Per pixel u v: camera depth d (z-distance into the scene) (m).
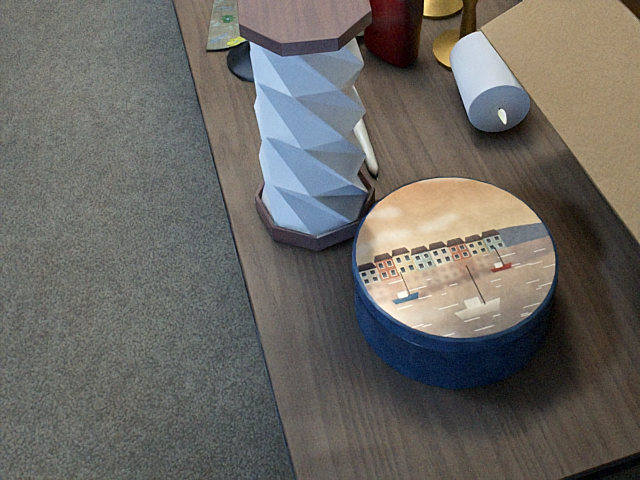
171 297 1.822
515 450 0.808
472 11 1.193
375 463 0.801
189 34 1.278
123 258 1.899
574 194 1.040
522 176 1.063
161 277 1.861
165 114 2.237
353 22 0.846
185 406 1.642
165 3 2.596
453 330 0.821
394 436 0.820
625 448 0.809
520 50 1.011
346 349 0.889
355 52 0.894
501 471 0.794
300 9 0.863
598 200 1.033
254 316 0.921
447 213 0.927
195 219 1.980
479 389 0.854
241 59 1.215
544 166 1.075
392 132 1.122
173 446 1.585
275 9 0.863
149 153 2.135
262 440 1.589
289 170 0.950
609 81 0.936
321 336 0.900
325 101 0.897
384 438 0.818
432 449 0.810
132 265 1.884
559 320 0.911
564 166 1.074
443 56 1.221
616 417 0.831
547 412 0.836
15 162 2.118
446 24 1.289
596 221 1.009
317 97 0.882
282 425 0.831
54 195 2.038
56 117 2.232
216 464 1.558
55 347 1.737
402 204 0.937
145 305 1.809
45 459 1.567
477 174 1.066
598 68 0.952
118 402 1.648
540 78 0.975
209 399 1.652
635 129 0.888
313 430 0.825
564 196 1.038
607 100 0.923
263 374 1.689
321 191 0.948
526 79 0.982
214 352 1.725
